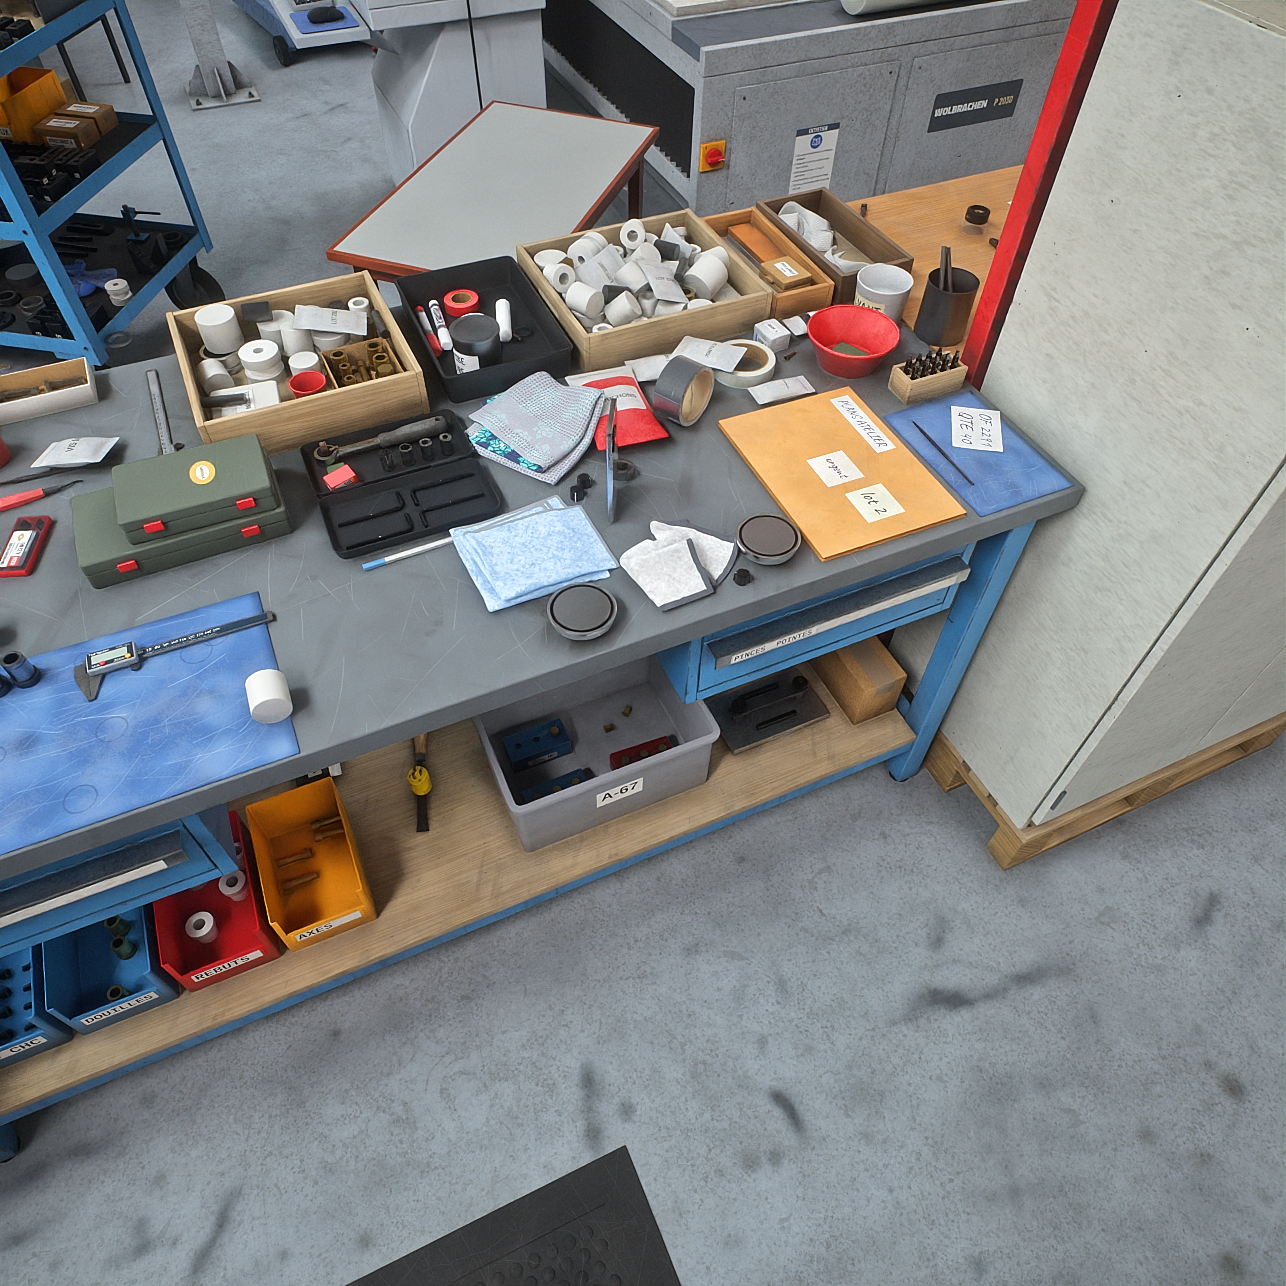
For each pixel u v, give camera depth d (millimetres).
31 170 2358
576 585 1187
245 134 4016
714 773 1807
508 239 2091
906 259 1647
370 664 1133
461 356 1440
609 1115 1604
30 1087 1433
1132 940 1815
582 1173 1544
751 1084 1639
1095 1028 1709
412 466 1360
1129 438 1268
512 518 1280
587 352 1481
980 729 1811
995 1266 1475
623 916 1829
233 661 1130
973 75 3016
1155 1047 1689
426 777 1727
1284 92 954
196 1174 1538
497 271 1651
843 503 1317
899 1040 1690
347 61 4548
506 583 1196
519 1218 1498
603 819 1717
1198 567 1232
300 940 1548
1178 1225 1514
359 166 3843
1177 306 1140
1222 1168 1567
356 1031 1684
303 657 1138
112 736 1059
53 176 2372
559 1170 1550
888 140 3066
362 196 3679
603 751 1829
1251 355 1074
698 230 1704
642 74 3124
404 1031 1686
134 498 1188
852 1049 1679
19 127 2509
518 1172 1547
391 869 1670
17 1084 1436
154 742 1055
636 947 1790
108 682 1107
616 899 1851
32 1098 1425
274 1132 1579
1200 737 1780
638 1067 1653
